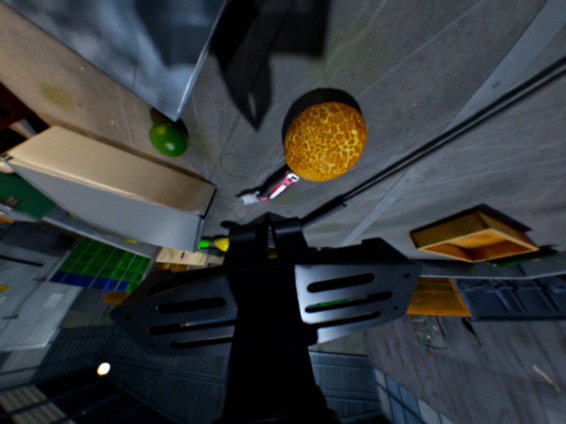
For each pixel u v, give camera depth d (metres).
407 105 0.159
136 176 0.233
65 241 3.327
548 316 1.092
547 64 0.114
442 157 0.209
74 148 0.204
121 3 0.100
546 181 0.223
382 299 0.070
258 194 0.294
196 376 5.472
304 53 0.132
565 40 0.099
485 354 2.133
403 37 0.117
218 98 0.169
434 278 1.100
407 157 0.214
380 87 0.148
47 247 3.032
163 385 5.334
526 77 0.125
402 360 3.804
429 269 0.604
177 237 0.360
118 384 5.249
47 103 0.179
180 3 0.101
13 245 2.565
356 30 0.117
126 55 0.127
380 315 0.075
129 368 5.635
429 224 0.373
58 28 0.110
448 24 0.107
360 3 0.104
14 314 2.544
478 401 2.098
